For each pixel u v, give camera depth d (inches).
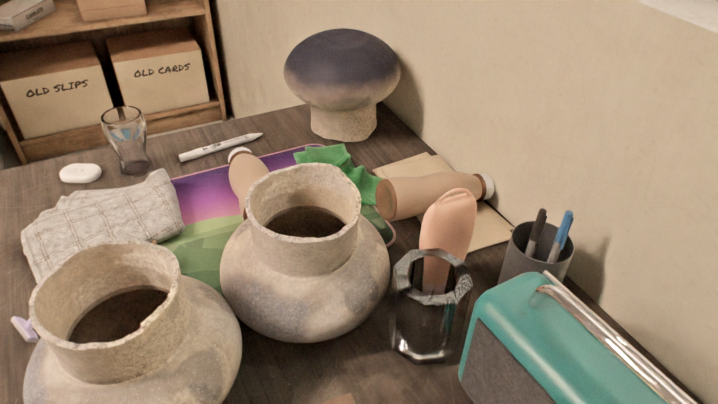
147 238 28.18
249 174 30.04
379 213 30.10
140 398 18.35
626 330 25.89
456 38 31.55
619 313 25.99
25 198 31.81
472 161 33.49
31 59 80.94
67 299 19.77
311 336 22.28
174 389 18.77
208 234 29.72
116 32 88.79
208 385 19.45
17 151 81.20
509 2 26.90
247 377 23.16
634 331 25.46
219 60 93.94
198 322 20.50
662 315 23.77
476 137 32.43
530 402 17.92
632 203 23.54
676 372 23.96
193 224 30.31
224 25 83.33
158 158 35.29
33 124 80.61
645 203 22.94
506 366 18.52
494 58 29.03
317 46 34.07
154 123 89.43
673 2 20.78
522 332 18.09
